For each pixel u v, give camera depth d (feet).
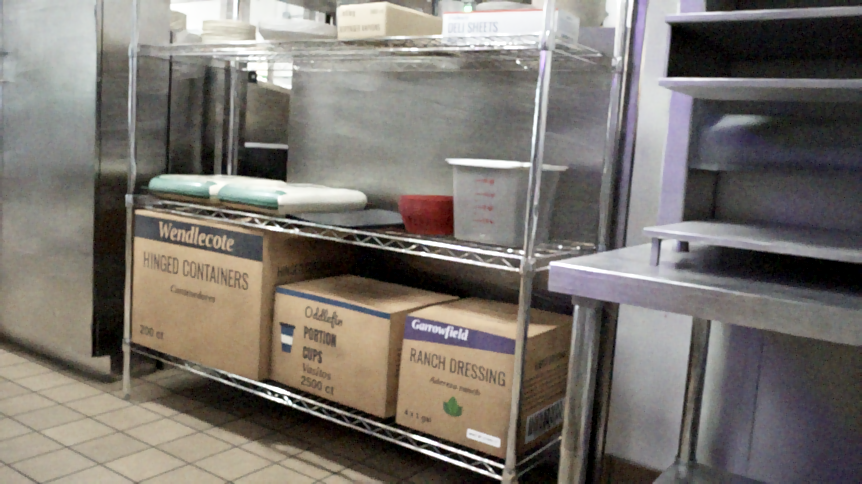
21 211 8.902
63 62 8.209
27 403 7.701
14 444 6.717
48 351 9.174
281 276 6.937
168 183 7.476
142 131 8.394
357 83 7.922
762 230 4.096
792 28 3.560
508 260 7.007
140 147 8.398
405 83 7.566
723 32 3.795
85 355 8.291
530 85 6.776
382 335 6.119
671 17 3.613
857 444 5.200
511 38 5.630
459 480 6.611
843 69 4.420
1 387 8.103
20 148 8.833
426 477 6.625
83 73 8.002
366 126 7.885
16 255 9.027
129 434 7.106
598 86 6.412
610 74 6.346
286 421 7.698
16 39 8.745
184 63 8.081
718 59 4.542
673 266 3.809
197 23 31.214
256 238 6.754
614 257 3.997
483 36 5.278
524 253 5.157
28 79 8.644
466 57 6.642
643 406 6.057
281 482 6.339
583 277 3.560
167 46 7.440
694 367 5.532
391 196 7.749
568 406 3.755
